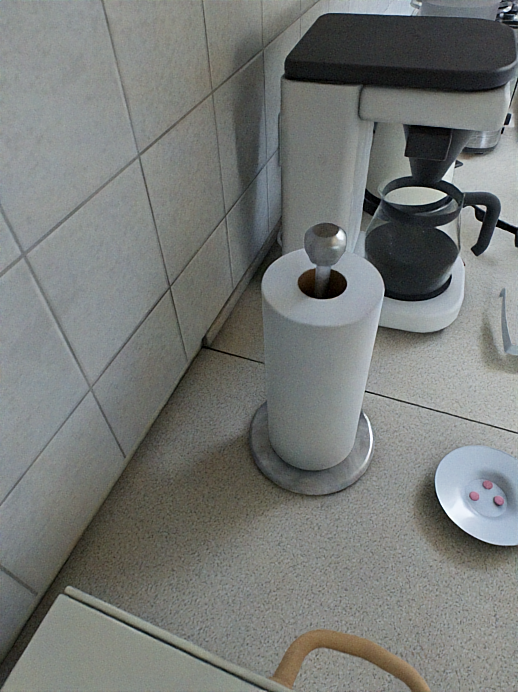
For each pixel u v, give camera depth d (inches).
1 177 11.57
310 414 17.44
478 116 17.53
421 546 18.74
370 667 16.15
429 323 25.44
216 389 24.36
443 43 18.80
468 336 26.10
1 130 11.25
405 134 21.31
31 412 14.61
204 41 18.49
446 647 16.44
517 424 22.26
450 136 18.38
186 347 23.97
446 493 19.45
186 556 18.85
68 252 14.38
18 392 13.89
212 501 20.34
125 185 16.14
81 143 13.76
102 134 14.48
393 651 16.43
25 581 16.43
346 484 20.30
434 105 17.71
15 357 13.44
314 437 18.56
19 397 13.97
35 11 11.31
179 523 19.75
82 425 17.28
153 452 22.05
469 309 27.50
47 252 13.58
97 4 13.03
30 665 10.85
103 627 11.30
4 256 12.23
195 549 19.02
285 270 15.82
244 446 22.07
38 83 11.89
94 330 16.54
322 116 19.23
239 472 21.19
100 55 13.60
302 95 18.88
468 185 36.58
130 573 18.51
